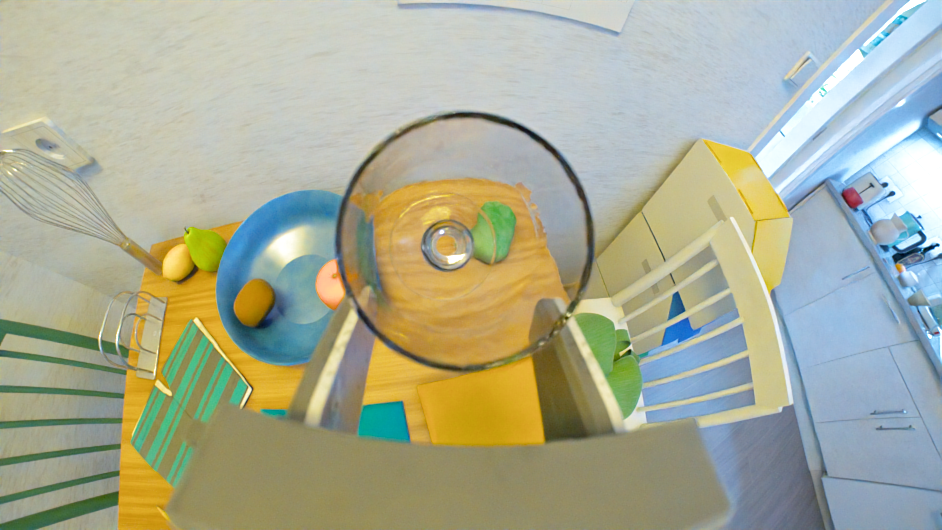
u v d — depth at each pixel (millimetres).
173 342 318
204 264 349
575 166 595
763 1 226
